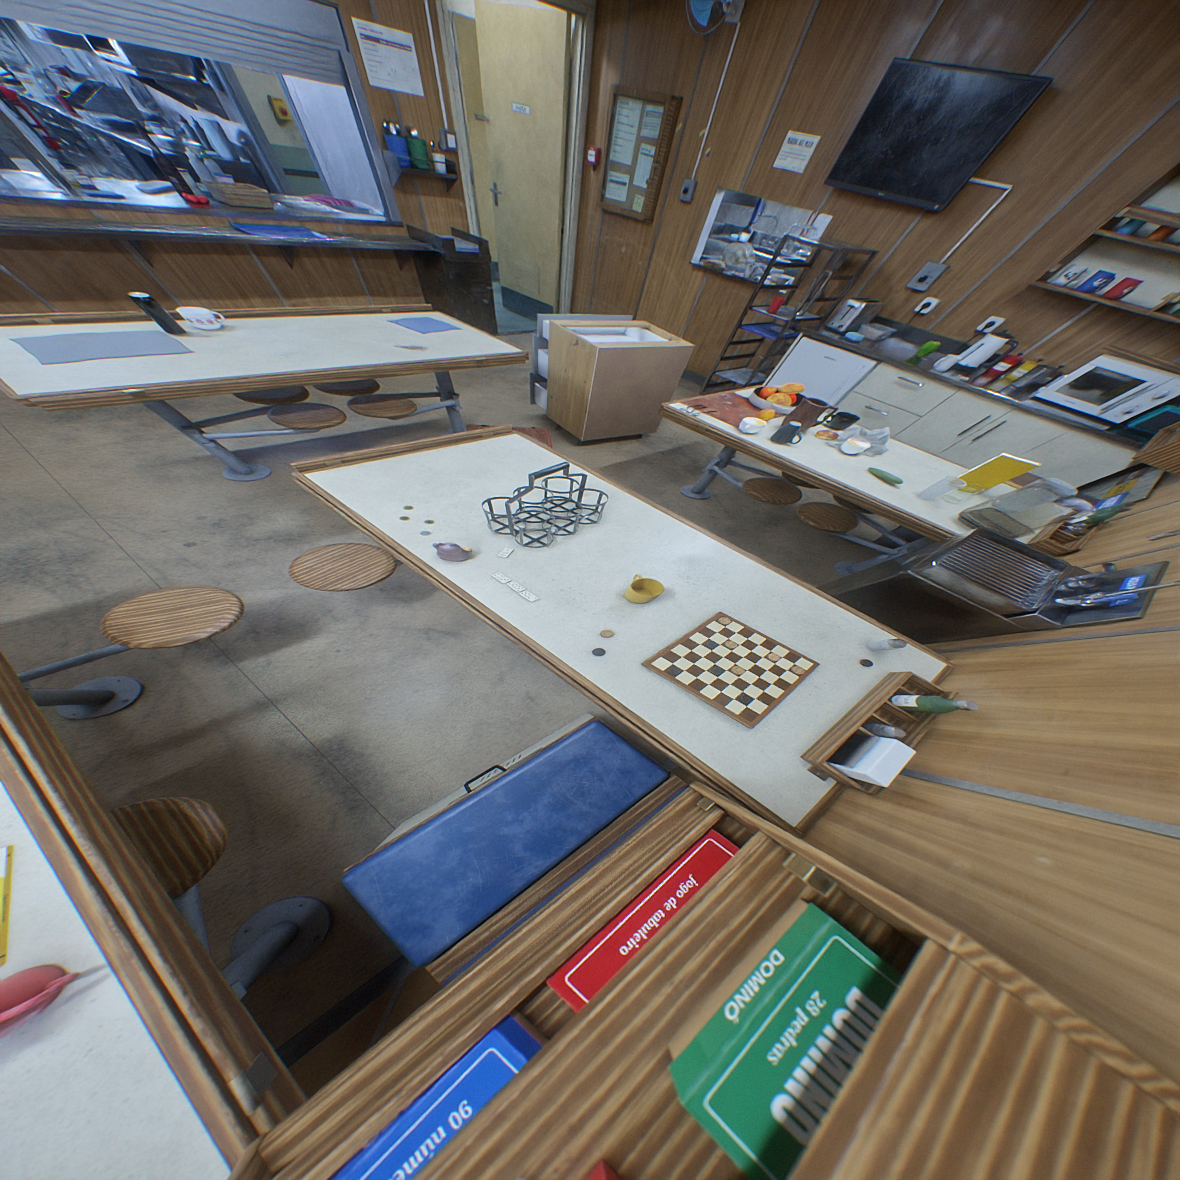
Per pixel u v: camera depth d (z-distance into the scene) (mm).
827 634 916
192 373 1235
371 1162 333
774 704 764
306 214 2194
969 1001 216
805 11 1654
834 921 341
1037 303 1901
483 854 763
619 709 725
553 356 2020
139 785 1062
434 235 2361
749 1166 251
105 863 502
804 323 2560
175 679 1248
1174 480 1416
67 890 476
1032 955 344
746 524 2211
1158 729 493
